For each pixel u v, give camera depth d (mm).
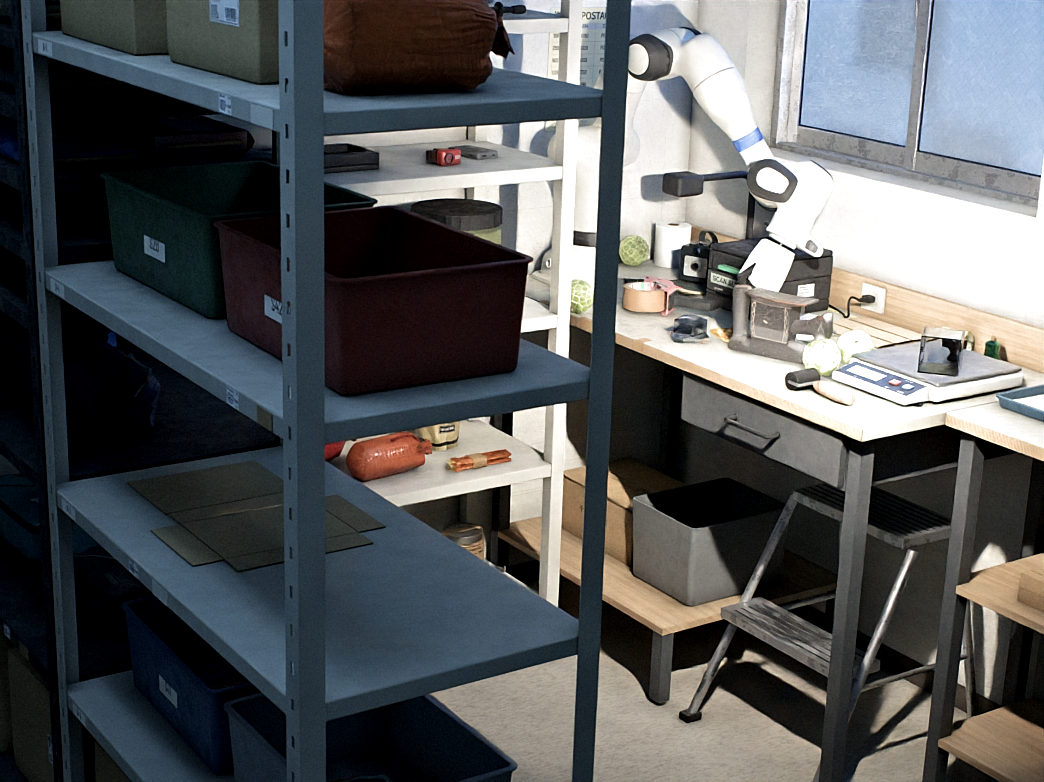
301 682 2108
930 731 3583
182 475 2878
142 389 3013
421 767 2645
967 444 3384
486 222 3903
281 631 2326
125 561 2575
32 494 3503
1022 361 3700
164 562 2537
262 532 2651
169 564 2530
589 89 2167
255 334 2316
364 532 2671
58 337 2769
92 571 3210
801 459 3443
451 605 2423
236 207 2812
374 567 2543
